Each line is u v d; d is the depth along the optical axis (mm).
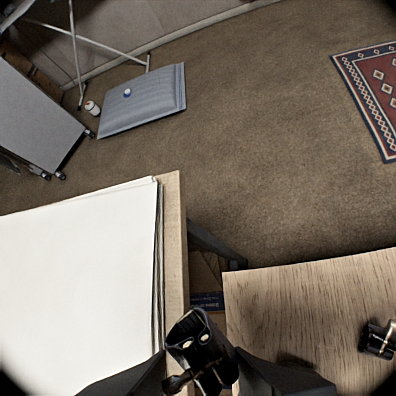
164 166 1363
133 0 1567
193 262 990
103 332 261
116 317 263
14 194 1866
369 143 986
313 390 69
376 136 979
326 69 1220
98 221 330
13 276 355
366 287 241
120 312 263
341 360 222
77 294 295
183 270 292
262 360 107
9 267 367
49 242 352
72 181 1621
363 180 939
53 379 258
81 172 1622
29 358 282
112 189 351
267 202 1057
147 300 258
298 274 273
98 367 245
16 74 1179
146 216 303
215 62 1565
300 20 1447
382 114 1004
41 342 286
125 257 290
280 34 1456
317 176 1019
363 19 1266
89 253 314
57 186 1667
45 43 1771
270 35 1485
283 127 1178
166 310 274
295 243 947
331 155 1031
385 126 979
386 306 225
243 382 113
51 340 281
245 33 1583
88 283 295
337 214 928
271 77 1336
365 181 934
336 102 1122
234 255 771
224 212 1113
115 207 329
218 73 1509
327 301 251
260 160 1152
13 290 343
